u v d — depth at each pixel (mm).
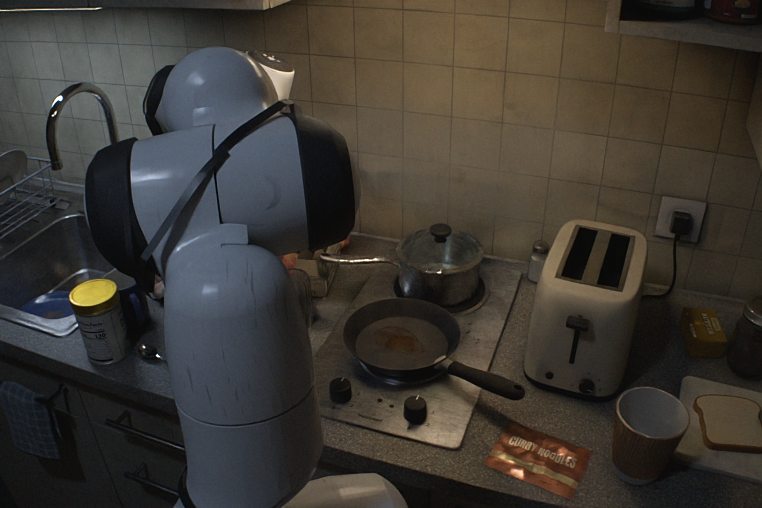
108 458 1319
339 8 1274
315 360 1140
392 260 1273
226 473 483
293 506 573
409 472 945
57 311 1522
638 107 1163
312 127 517
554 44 1164
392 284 1327
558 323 1000
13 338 1200
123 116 1601
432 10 1212
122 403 1190
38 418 1231
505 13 1168
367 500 584
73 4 1122
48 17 1536
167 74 689
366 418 1020
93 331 1099
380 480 610
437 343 1154
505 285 1325
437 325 1192
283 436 481
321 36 1316
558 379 1045
